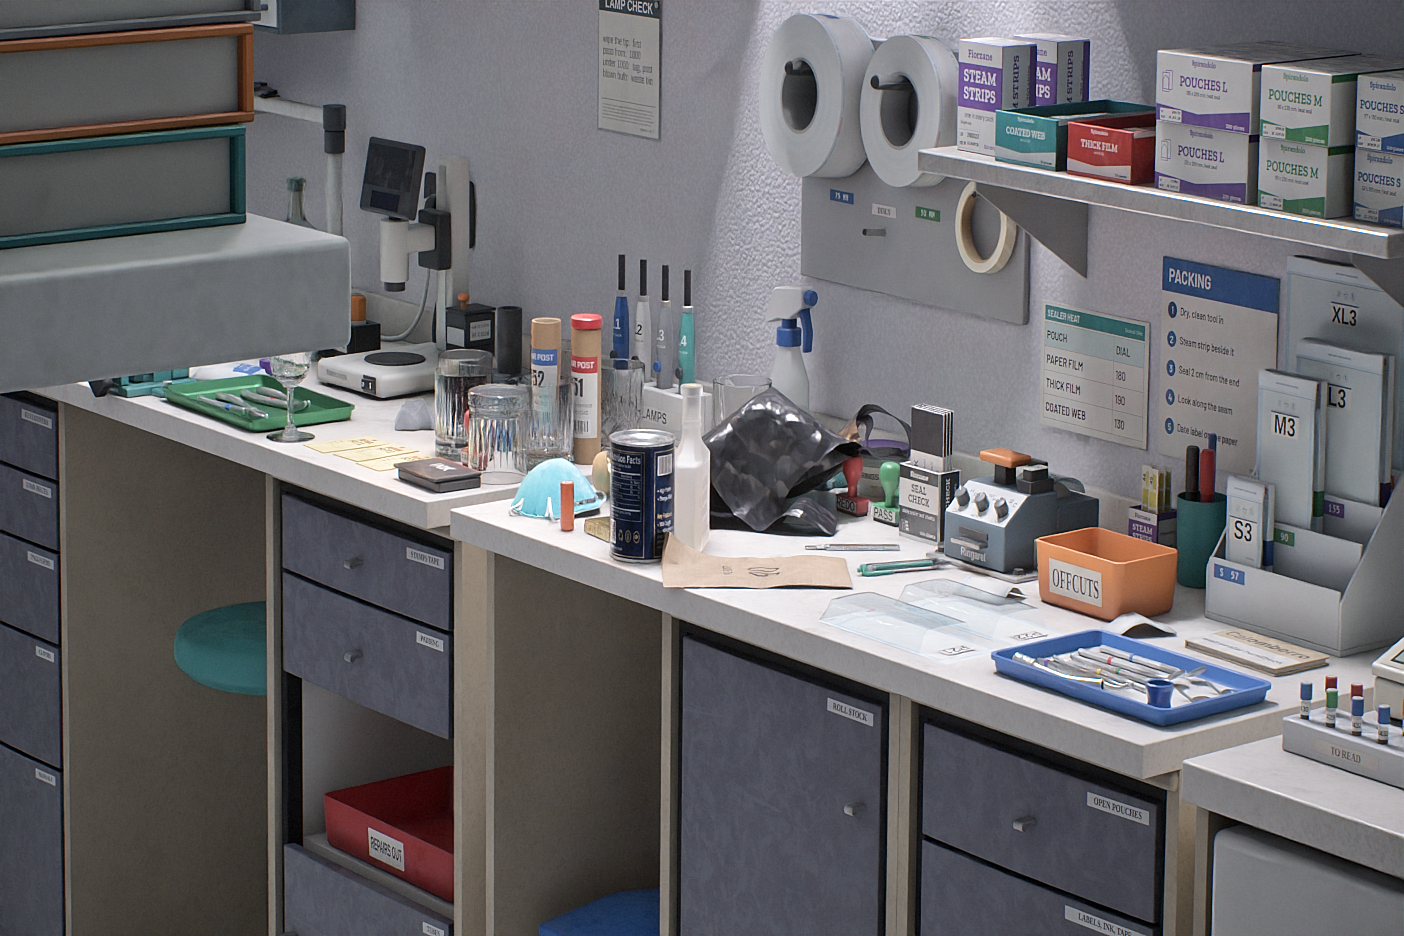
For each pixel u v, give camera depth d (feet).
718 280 18.038
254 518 20.289
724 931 15.429
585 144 18.790
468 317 18.892
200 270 2.733
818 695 14.831
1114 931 13.618
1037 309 16.310
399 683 17.182
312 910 17.936
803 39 16.945
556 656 16.801
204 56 2.852
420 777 18.403
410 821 18.373
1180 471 15.706
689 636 15.511
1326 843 12.477
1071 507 15.566
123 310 2.695
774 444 16.191
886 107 16.689
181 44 2.837
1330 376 14.539
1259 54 14.550
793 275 17.592
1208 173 14.487
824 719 14.815
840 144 16.834
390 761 18.473
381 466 17.179
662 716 15.645
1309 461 14.506
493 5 19.316
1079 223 15.985
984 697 13.775
